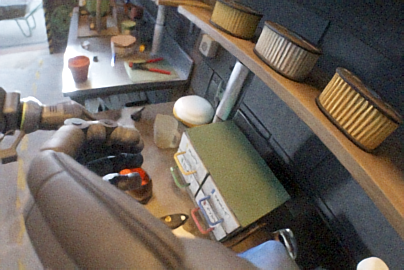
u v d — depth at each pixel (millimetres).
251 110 717
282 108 589
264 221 502
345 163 223
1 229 854
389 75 313
